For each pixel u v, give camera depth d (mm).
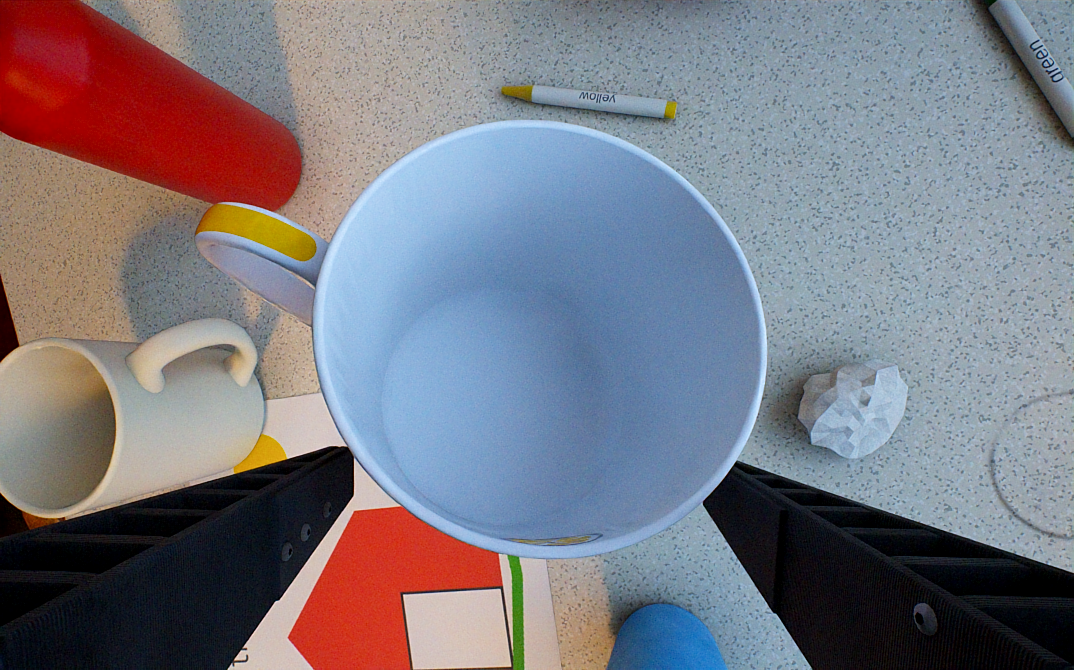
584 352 183
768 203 277
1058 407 252
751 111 278
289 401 330
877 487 267
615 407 177
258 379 335
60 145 216
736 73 279
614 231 136
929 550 70
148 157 242
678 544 286
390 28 317
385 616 318
